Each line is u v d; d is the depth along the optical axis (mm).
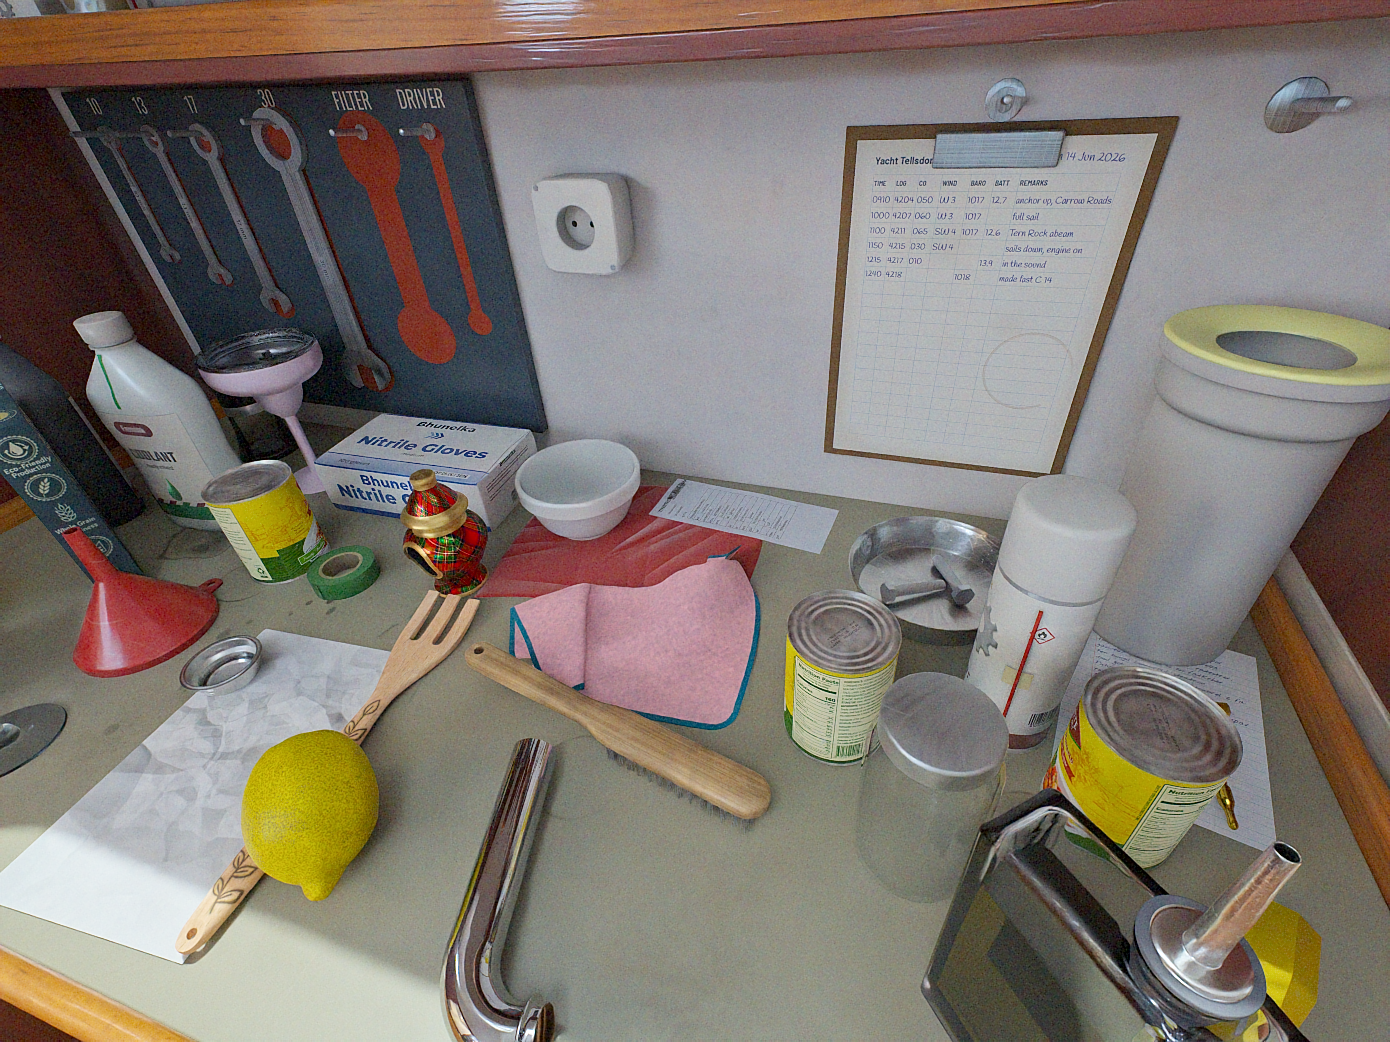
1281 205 477
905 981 364
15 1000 364
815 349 649
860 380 646
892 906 395
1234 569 463
